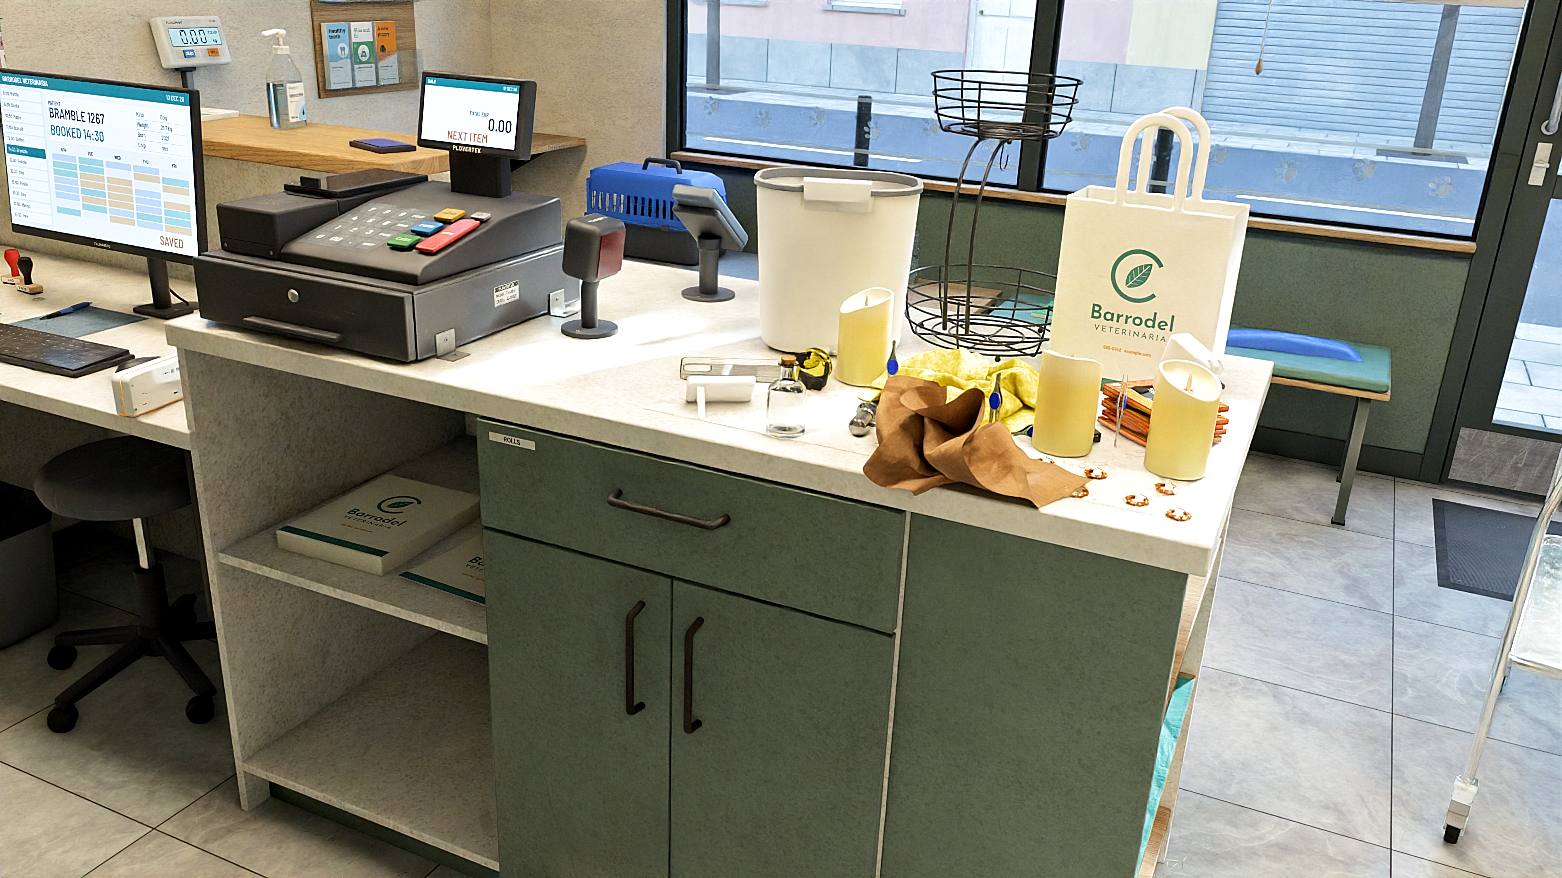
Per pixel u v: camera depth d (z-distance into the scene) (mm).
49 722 2404
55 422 2978
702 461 1544
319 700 2342
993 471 1401
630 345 1883
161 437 1985
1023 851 1539
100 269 2873
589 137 4864
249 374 2041
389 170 2284
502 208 1935
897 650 1526
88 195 2393
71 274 2821
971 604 1461
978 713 1504
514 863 1932
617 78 4729
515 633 1774
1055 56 4063
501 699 1829
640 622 1667
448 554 2070
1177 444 1452
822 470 1474
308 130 2621
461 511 2162
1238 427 1653
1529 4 3475
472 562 2047
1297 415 4083
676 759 1717
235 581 2098
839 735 1583
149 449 2492
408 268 1744
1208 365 1481
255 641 2165
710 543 1575
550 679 1773
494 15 4875
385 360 1764
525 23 4827
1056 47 4053
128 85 2283
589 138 4865
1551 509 2078
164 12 3586
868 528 1468
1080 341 1764
